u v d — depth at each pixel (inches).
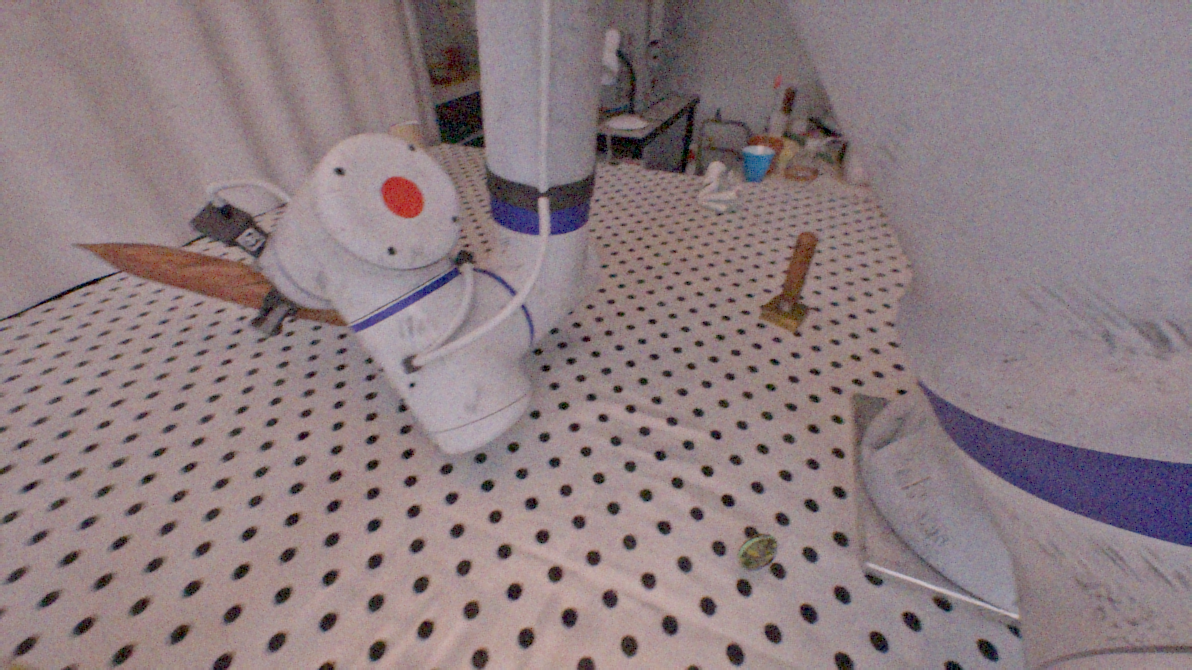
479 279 15.94
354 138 11.69
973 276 4.81
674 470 17.01
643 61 74.22
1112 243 3.68
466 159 47.32
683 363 21.80
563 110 13.54
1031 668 6.02
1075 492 4.66
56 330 24.09
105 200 27.59
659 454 17.59
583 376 21.10
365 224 11.41
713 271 28.74
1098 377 4.10
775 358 22.06
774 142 54.70
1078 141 3.48
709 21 96.98
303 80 37.41
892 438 16.02
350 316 13.62
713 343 23.00
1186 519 3.98
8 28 22.85
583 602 13.40
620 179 42.30
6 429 18.72
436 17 93.49
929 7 3.68
